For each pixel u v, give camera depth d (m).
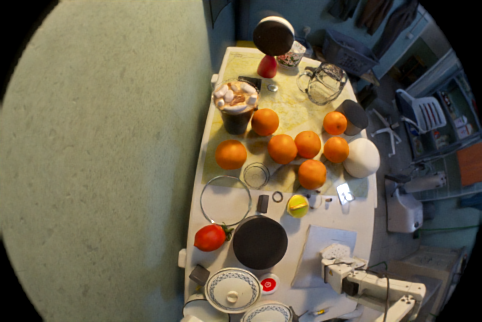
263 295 0.268
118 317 0.125
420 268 0.491
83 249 0.109
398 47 0.585
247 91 0.252
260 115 0.299
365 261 0.208
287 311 0.213
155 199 0.325
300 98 0.395
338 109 0.347
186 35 0.305
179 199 0.483
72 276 0.075
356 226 0.305
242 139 0.358
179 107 0.396
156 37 0.196
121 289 0.164
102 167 0.159
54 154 0.076
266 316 0.204
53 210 0.073
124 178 0.212
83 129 0.115
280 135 0.297
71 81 0.075
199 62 0.463
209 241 0.244
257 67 0.402
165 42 0.231
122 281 0.174
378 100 1.500
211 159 0.346
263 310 0.212
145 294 0.236
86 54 0.078
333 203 0.322
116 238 0.184
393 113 1.462
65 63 0.056
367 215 0.311
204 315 0.246
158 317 0.261
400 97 0.874
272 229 0.254
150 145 0.285
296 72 0.426
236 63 0.431
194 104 0.513
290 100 0.391
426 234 0.886
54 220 0.072
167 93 0.312
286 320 0.203
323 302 0.254
